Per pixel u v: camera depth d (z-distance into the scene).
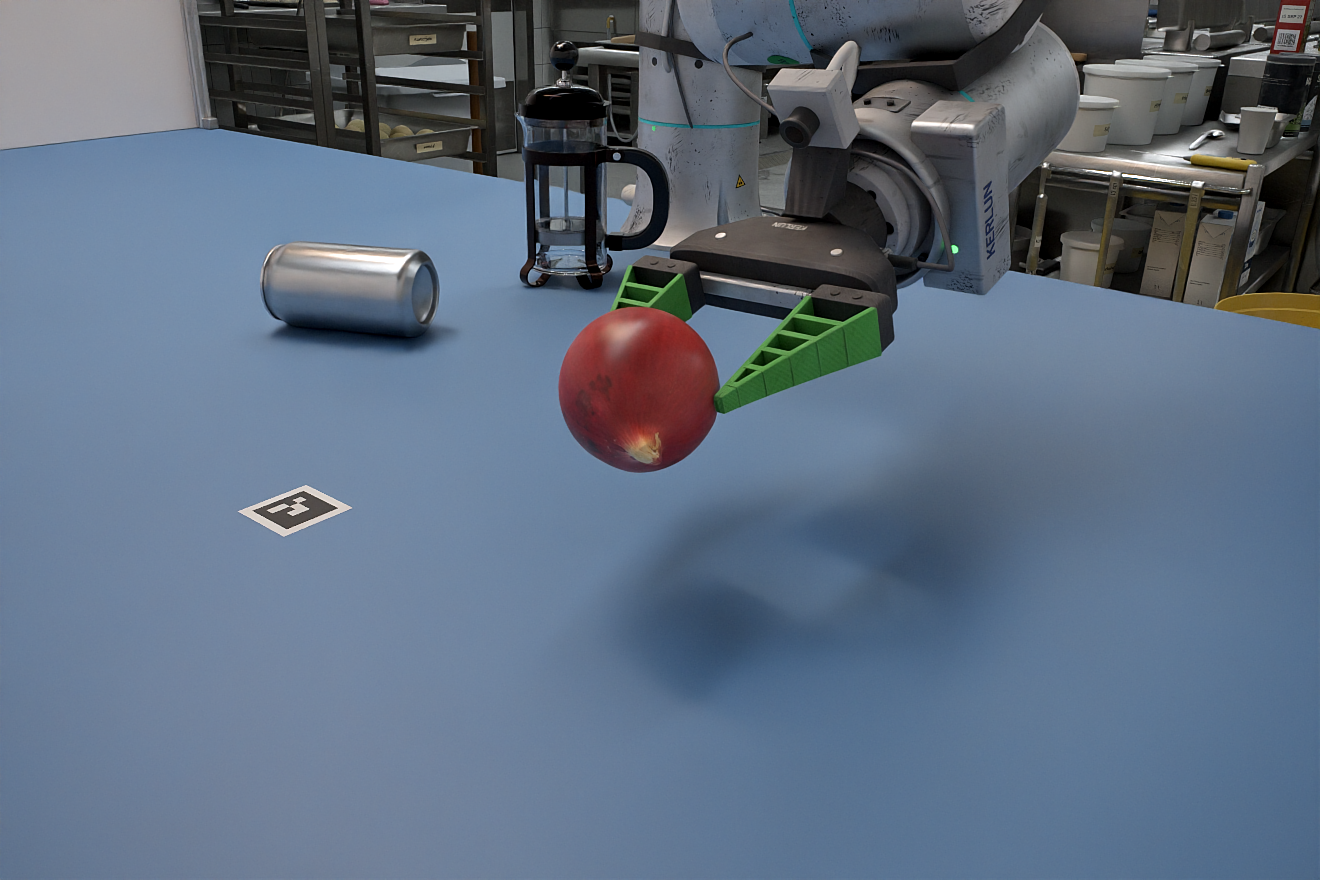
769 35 0.654
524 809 0.371
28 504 0.569
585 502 0.584
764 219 0.562
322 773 0.386
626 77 6.669
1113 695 0.435
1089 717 0.422
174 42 1.771
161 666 0.441
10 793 0.372
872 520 0.571
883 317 0.483
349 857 0.349
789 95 0.523
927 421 0.697
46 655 0.446
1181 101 2.556
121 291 0.934
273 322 0.860
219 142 1.695
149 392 0.718
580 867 0.348
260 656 0.449
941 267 0.519
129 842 0.353
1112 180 2.178
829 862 0.352
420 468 0.619
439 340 0.826
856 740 0.408
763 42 0.663
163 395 0.714
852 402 0.724
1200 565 0.533
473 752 0.398
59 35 1.630
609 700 0.427
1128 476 0.626
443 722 0.413
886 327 0.487
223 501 0.577
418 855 0.351
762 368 0.466
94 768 0.385
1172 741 0.410
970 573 0.522
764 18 0.646
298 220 1.196
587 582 0.509
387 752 0.397
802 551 0.539
